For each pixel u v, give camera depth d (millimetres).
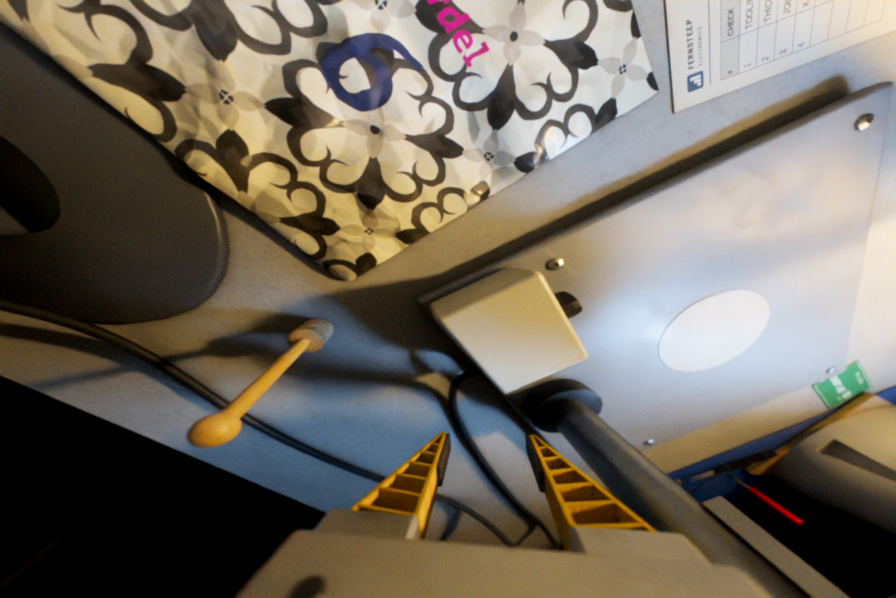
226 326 164
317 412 207
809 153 151
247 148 116
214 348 170
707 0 124
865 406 310
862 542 645
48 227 128
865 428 300
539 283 123
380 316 176
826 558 699
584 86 130
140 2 92
